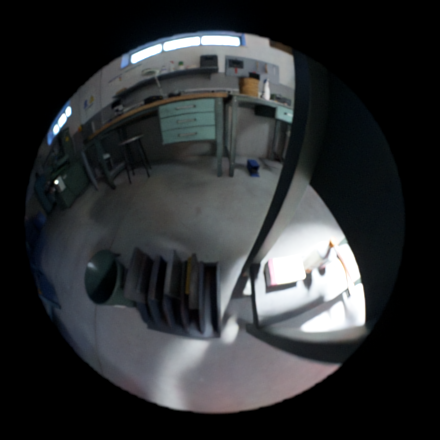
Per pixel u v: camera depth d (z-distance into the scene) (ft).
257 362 0.848
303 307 0.946
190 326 1.256
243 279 1.889
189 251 2.252
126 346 0.849
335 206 0.379
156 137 4.461
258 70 1.712
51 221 2.938
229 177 3.987
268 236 0.981
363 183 0.182
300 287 1.130
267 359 0.855
